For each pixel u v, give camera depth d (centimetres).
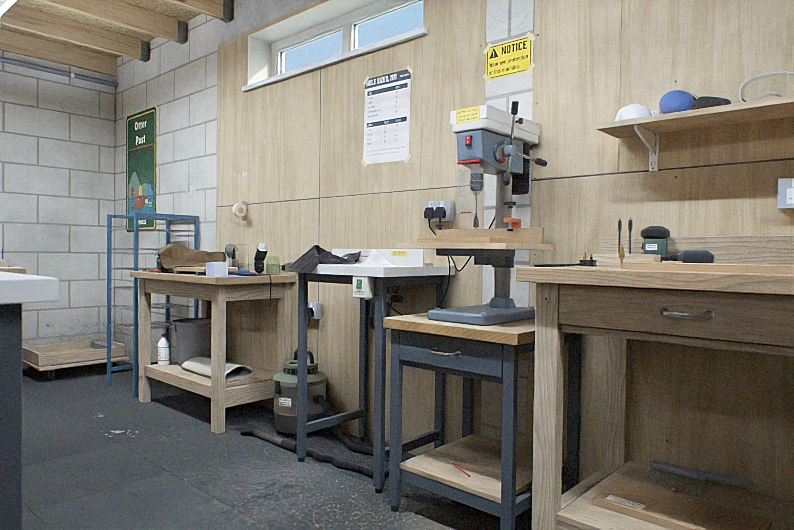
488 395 234.5
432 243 190.9
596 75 203.2
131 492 218.0
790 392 165.2
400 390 203.9
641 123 174.0
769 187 168.4
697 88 181.2
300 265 241.0
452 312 192.6
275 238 331.8
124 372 429.7
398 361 203.0
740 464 173.8
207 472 238.6
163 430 293.2
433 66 252.6
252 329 348.0
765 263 160.0
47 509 202.9
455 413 245.7
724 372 176.6
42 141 442.6
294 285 320.1
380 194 274.8
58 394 362.6
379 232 275.4
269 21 335.8
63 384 389.5
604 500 158.8
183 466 244.8
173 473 237.0
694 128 179.9
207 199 382.6
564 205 211.7
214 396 290.3
